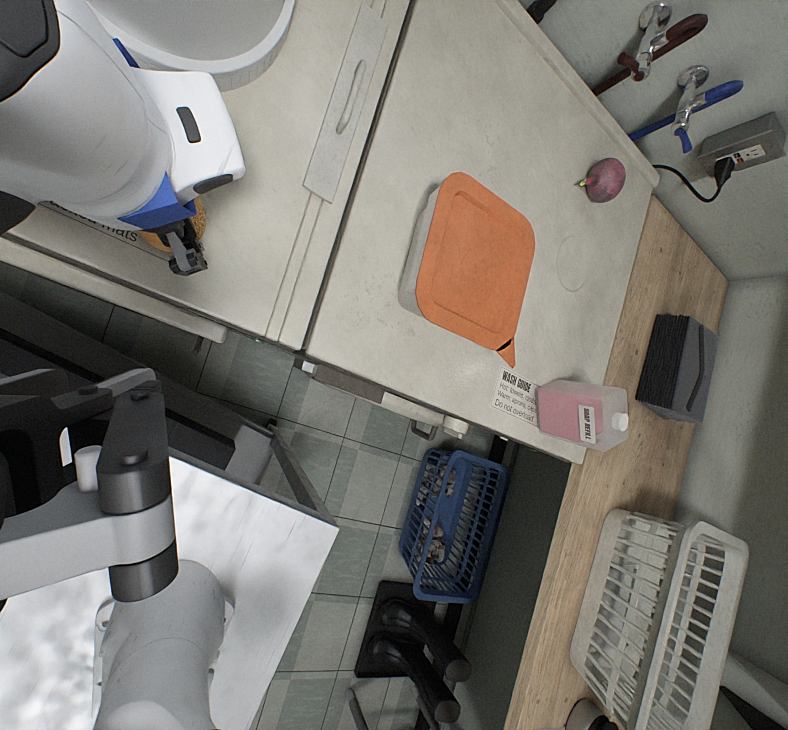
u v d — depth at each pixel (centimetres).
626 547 108.6
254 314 49.6
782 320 112.2
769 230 100.5
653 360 104.1
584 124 76.3
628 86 78.4
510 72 66.4
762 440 108.4
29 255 55.5
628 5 65.4
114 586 7.2
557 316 76.9
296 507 66.2
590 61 76.5
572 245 77.4
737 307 123.0
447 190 50.2
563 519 98.3
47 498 9.6
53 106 14.5
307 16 49.8
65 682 51.6
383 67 55.3
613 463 103.4
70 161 16.8
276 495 66.8
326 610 163.1
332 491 160.2
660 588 86.1
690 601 103.4
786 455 103.3
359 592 170.1
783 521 100.2
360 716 158.4
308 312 52.9
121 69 18.0
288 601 65.6
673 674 101.7
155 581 7.4
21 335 94.5
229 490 59.6
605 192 73.6
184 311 54.3
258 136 48.2
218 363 135.7
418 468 180.1
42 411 9.4
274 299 50.6
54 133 15.2
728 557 99.6
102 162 18.3
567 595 98.3
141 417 9.6
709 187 94.6
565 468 159.9
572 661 99.8
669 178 96.5
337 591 164.9
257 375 142.3
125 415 9.7
